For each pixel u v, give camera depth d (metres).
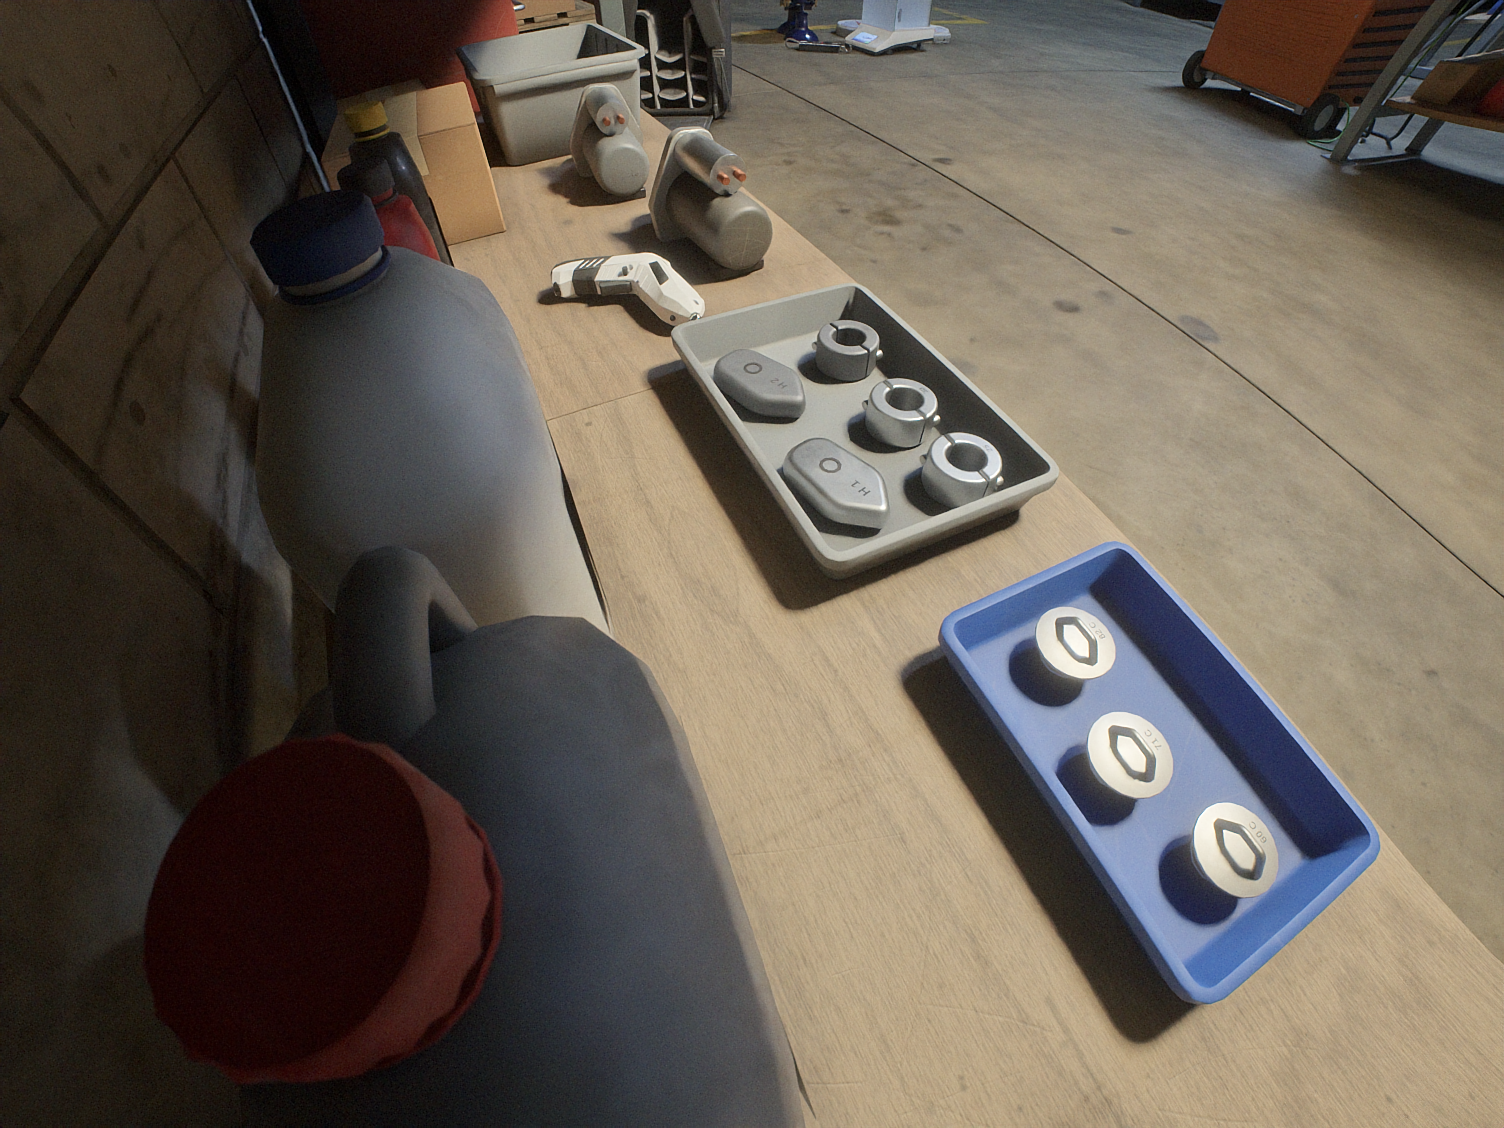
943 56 2.179
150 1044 0.220
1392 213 1.425
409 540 0.237
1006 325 1.000
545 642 0.175
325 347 0.220
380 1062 0.084
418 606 0.146
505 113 0.898
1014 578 0.457
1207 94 2.075
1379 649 0.625
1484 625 0.636
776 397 0.543
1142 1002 0.293
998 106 1.765
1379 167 1.672
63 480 0.286
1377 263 1.221
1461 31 3.531
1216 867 0.305
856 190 1.331
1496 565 0.691
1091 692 0.398
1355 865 0.288
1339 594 0.672
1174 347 0.970
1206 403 0.883
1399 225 1.375
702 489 0.517
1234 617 0.659
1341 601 0.666
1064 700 0.395
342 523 0.224
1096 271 1.124
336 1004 0.070
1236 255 1.192
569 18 2.292
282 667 0.476
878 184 1.353
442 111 0.745
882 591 0.453
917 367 0.571
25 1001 0.181
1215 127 1.788
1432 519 0.741
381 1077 0.088
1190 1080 0.268
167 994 0.069
